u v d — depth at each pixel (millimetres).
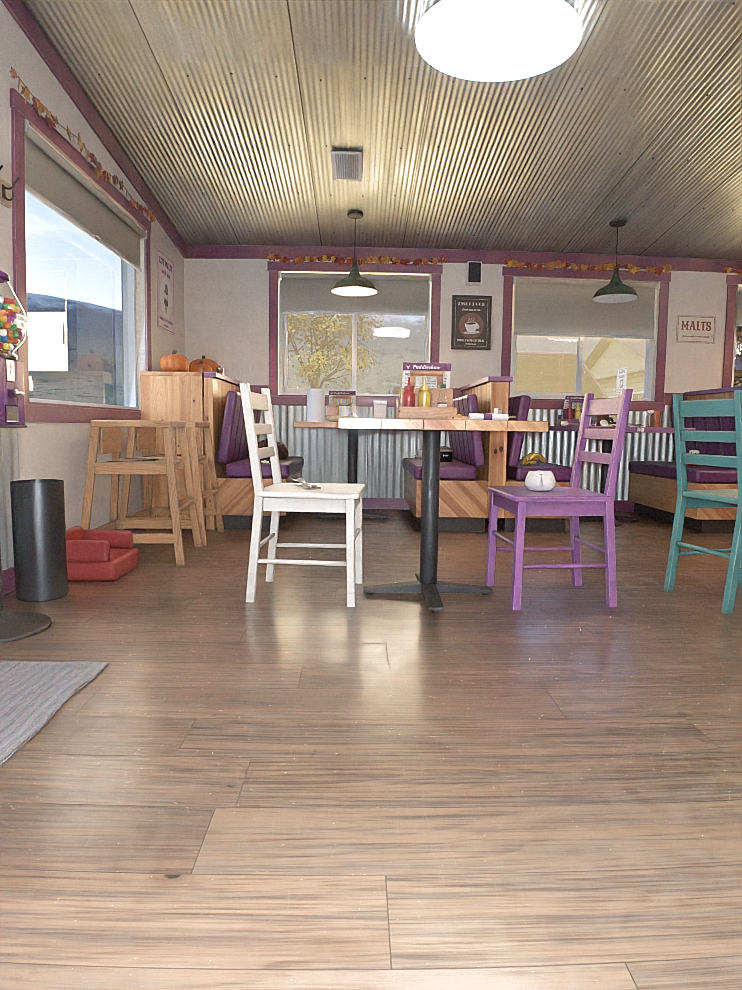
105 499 3618
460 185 4137
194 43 2805
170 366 4226
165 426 3127
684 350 5352
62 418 3023
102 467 3106
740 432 2336
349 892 932
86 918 862
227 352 5256
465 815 1129
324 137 3590
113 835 1050
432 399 2825
